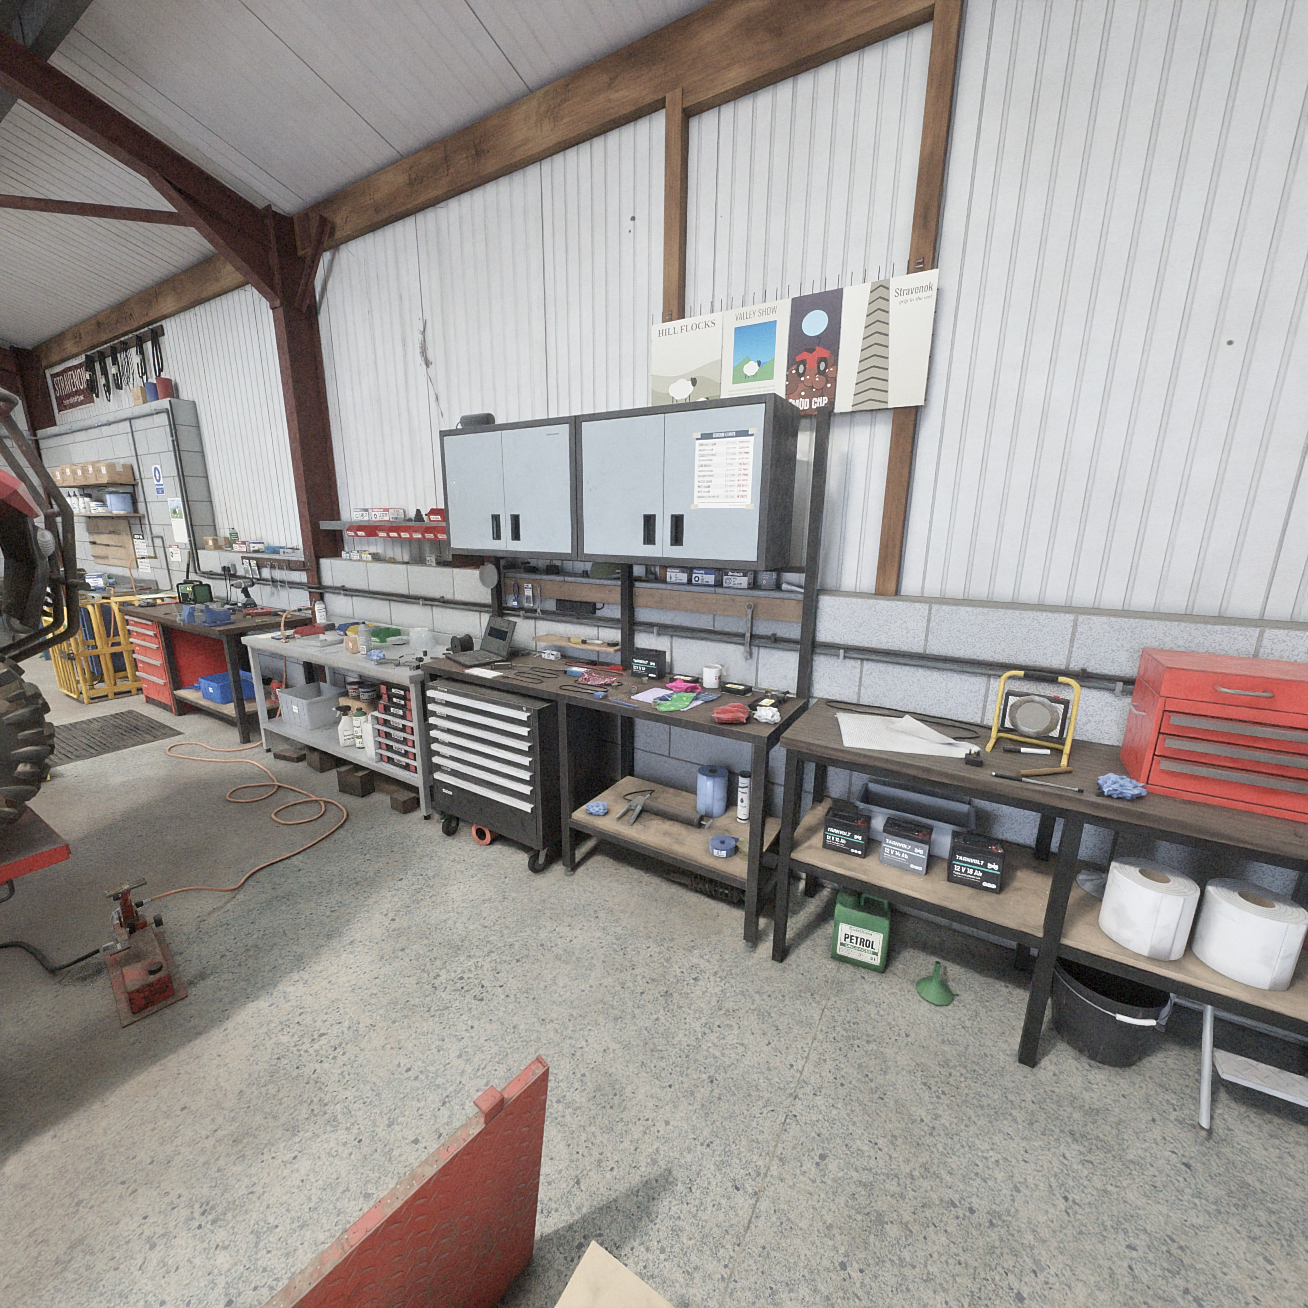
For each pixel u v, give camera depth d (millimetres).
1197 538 1846
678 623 2708
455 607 3496
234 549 4965
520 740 2508
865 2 1982
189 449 5159
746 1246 1288
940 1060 1741
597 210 2729
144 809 3195
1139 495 1900
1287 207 1617
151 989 1889
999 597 2167
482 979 2032
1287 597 1765
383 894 2489
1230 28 1608
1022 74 1853
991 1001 1960
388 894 2489
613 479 2309
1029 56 1836
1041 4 1799
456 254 3236
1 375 6723
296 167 3442
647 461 2211
